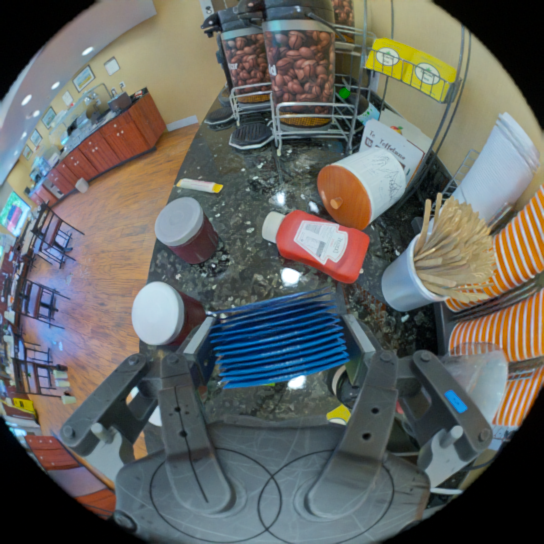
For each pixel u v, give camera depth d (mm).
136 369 57
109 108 1622
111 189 2086
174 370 61
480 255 99
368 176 235
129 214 1744
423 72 95
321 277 304
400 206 334
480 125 105
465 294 115
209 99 1274
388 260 297
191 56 842
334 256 265
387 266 293
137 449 756
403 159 253
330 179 279
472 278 102
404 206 337
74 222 2027
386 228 322
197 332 91
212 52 843
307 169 407
